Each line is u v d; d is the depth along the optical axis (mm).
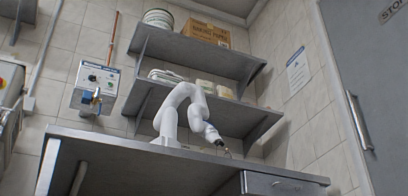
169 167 1609
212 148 2439
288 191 1676
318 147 2059
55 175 1644
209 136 1822
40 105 2098
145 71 2561
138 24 2358
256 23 3203
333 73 2065
